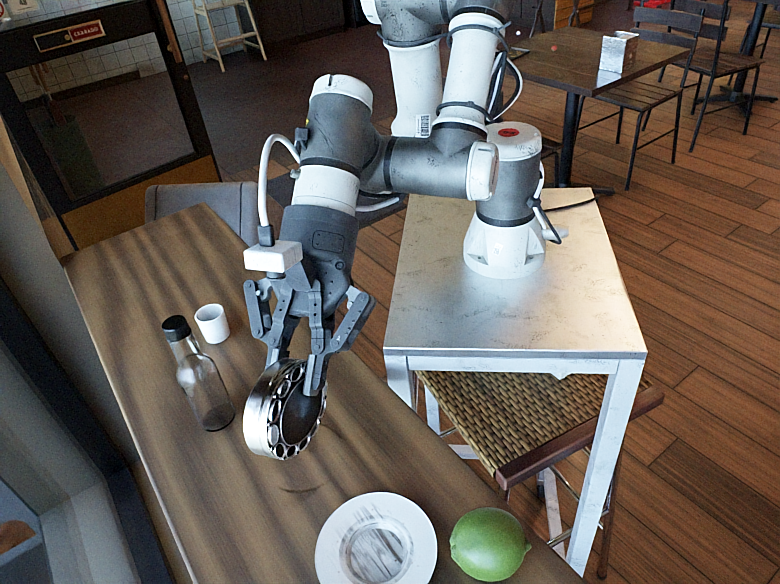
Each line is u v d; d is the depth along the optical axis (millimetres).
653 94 2787
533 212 789
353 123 525
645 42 2535
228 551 552
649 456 1682
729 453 1662
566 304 762
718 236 2535
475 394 969
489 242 801
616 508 1563
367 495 570
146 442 670
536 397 949
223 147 3916
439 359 732
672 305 2201
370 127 555
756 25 3376
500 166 727
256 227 1540
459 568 518
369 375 724
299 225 500
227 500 598
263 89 4872
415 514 549
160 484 621
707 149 3217
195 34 5688
